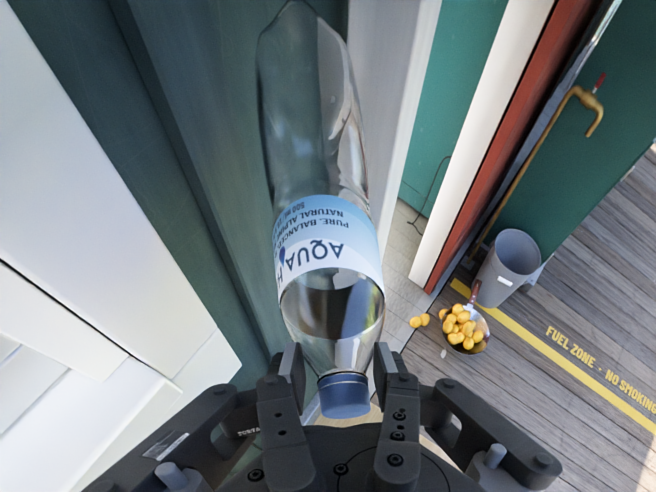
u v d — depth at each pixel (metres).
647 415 1.745
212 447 0.087
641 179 2.090
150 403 0.199
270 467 0.060
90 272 0.136
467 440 0.095
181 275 0.181
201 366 0.247
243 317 0.310
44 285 0.125
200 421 0.082
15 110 0.093
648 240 2.001
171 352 0.209
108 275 0.144
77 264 0.130
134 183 0.157
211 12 0.145
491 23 0.933
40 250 0.117
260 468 0.071
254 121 0.198
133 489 0.063
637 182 2.075
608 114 1.005
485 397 1.516
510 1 0.674
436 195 1.455
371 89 0.223
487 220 1.709
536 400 1.584
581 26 0.992
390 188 0.287
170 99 0.138
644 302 1.896
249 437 0.107
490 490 0.077
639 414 1.731
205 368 0.254
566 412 1.615
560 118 1.069
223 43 0.157
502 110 0.830
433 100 1.160
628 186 2.047
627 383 1.750
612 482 1.610
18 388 0.164
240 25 0.159
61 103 0.100
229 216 0.203
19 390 0.165
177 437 0.076
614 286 1.864
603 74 0.910
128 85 0.134
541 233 1.414
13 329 0.133
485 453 0.088
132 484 0.064
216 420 0.087
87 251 0.131
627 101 0.963
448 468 0.074
